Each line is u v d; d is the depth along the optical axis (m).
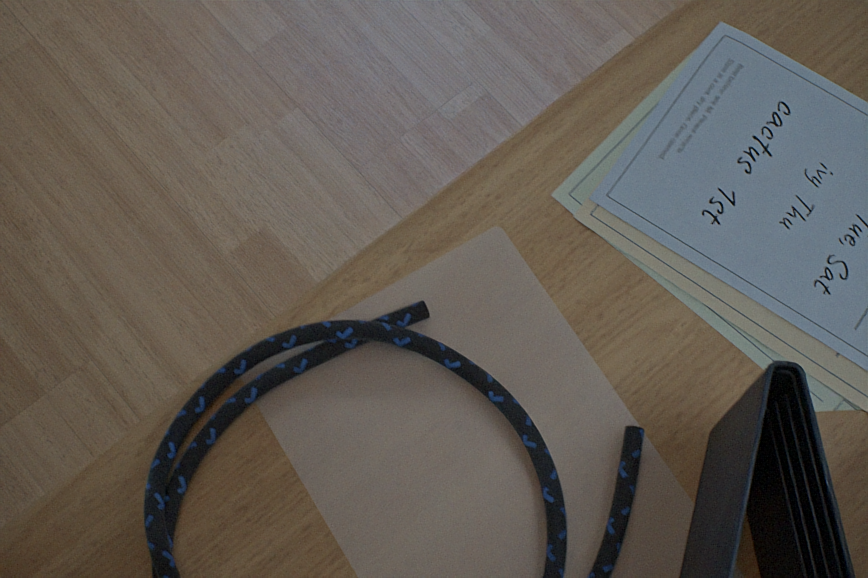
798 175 0.741
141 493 0.677
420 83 1.764
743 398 0.635
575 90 0.764
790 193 0.737
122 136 1.735
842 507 0.674
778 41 0.776
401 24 1.798
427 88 1.761
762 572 0.655
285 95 1.757
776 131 0.751
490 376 0.689
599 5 1.808
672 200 0.735
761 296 0.714
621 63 0.770
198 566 0.663
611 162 0.746
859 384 0.697
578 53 1.780
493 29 1.794
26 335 1.633
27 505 1.554
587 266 0.723
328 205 1.698
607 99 0.762
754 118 0.754
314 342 0.693
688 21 0.781
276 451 0.685
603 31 1.793
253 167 1.718
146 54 1.781
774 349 0.704
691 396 0.696
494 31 1.793
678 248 0.724
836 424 0.690
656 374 0.700
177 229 1.685
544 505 0.667
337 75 1.768
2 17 1.803
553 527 0.658
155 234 1.683
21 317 1.642
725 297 0.715
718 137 0.750
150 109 1.750
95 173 1.715
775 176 0.741
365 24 1.798
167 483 0.679
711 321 0.711
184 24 1.798
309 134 1.736
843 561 0.582
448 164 1.719
